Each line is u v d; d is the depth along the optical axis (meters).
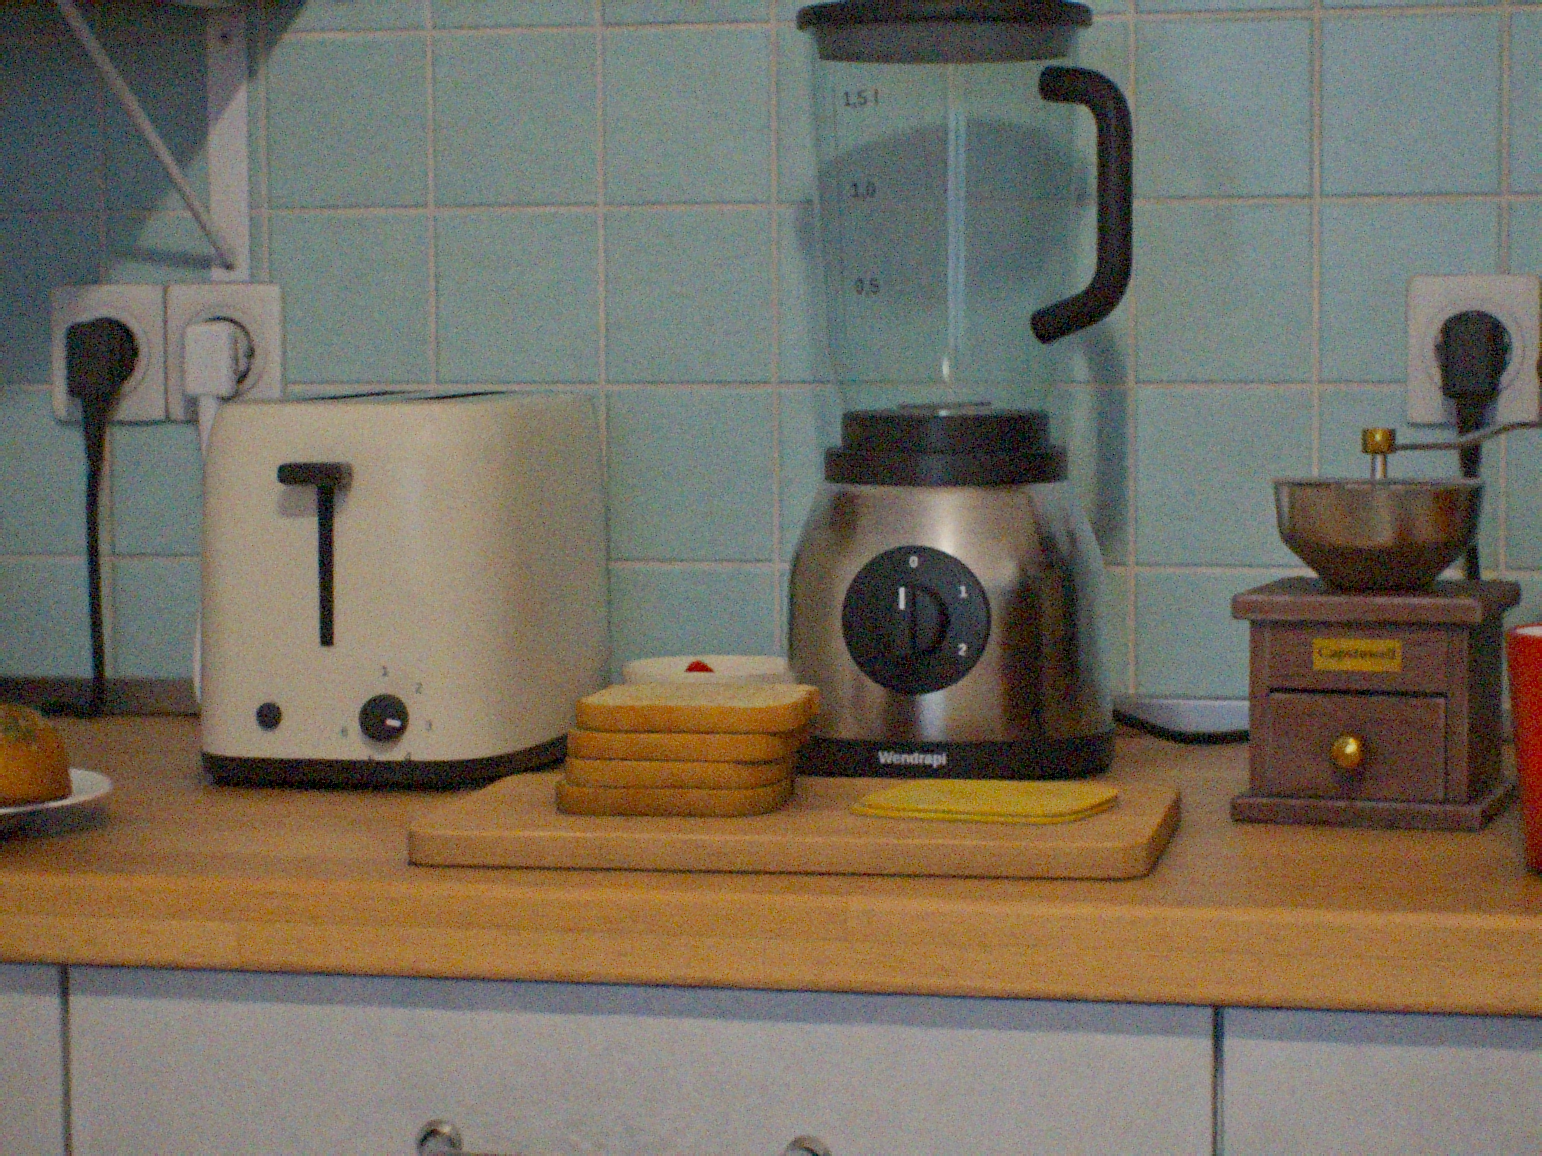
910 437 1.976
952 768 1.952
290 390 2.287
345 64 2.265
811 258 2.210
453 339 2.262
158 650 2.318
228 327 2.258
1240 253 2.155
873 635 1.957
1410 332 2.130
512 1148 1.679
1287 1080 1.600
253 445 1.956
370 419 1.945
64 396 2.311
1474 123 2.121
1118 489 2.180
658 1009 1.659
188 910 1.681
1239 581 2.168
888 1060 1.638
